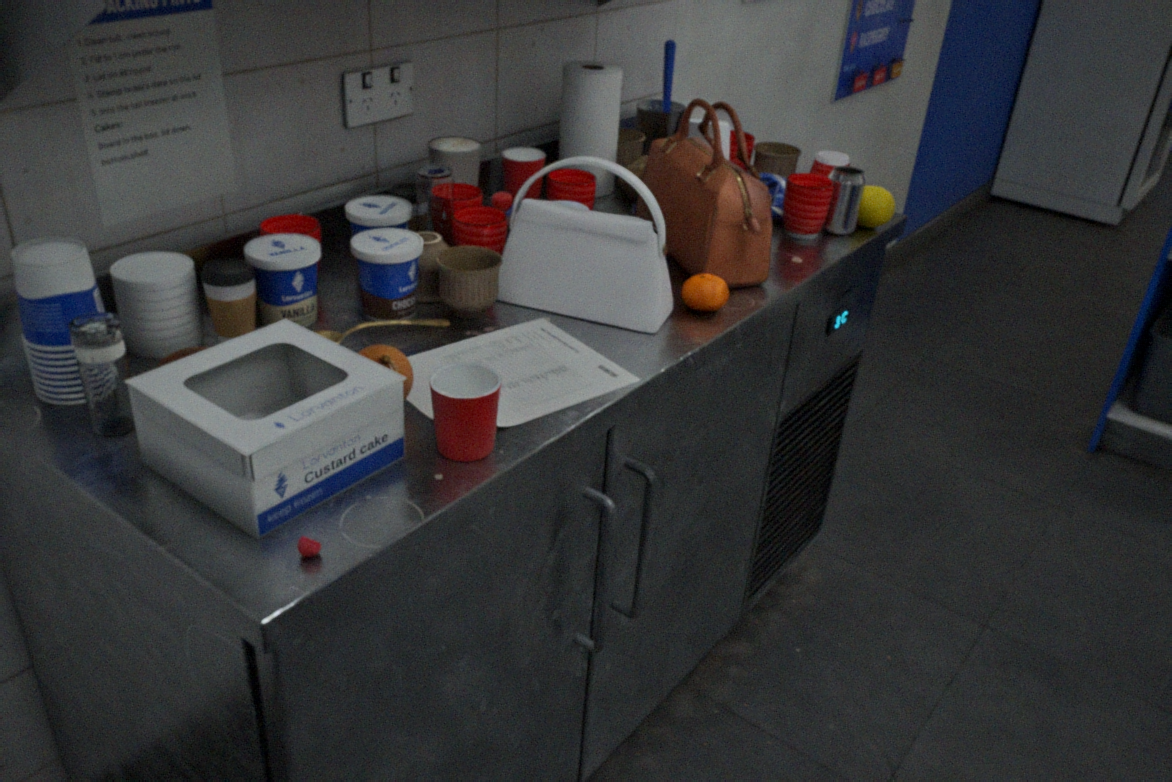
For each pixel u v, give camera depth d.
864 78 3.132
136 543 0.999
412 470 1.106
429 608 1.130
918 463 2.837
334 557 0.973
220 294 1.273
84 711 1.404
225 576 0.940
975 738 1.984
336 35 1.532
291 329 1.157
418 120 1.729
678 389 1.443
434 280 1.464
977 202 4.791
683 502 1.605
